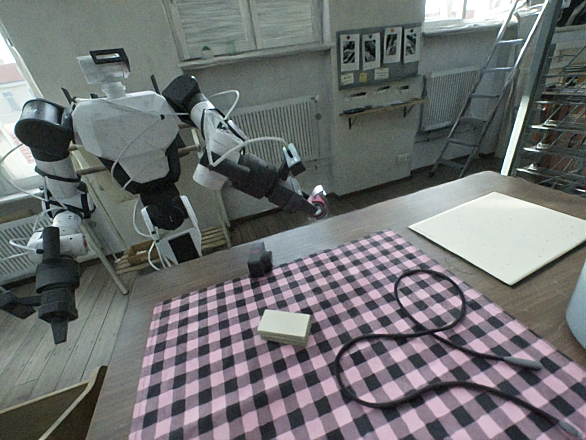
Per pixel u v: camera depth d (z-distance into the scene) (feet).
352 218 2.714
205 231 7.728
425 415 1.128
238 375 1.411
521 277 1.692
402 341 1.446
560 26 9.344
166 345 1.647
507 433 1.027
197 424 1.212
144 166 2.658
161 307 1.955
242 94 7.364
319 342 1.517
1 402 4.462
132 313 1.946
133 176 2.622
